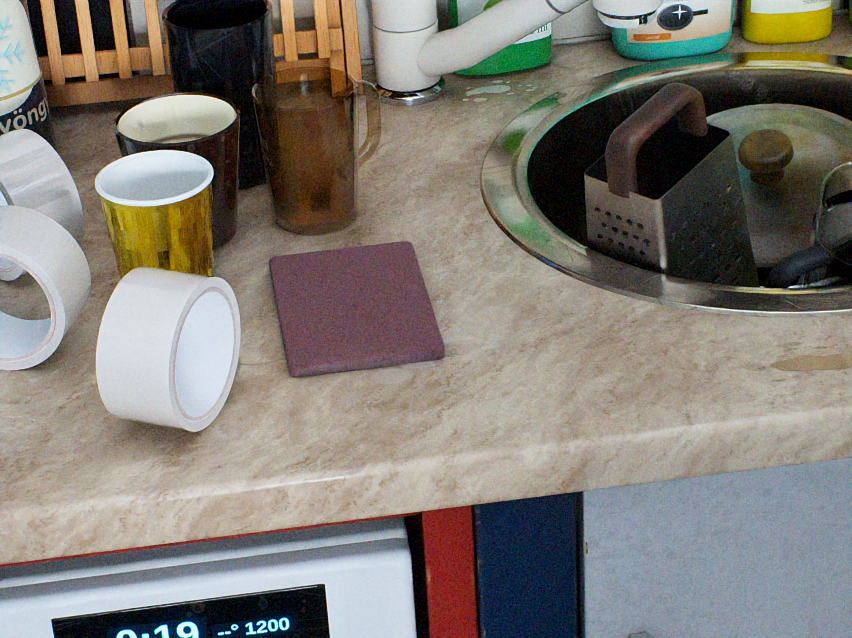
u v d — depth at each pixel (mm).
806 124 1592
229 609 1265
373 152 1576
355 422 1250
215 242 1444
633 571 1297
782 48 1707
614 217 1393
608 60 1704
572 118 1617
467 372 1293
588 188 1395
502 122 1611
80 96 1649
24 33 1511
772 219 1520
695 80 1669
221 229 1442
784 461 1247
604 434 1225
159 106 1459
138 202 1309
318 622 1280
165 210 1314
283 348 1330
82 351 1340
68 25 1673
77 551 1206
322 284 1382
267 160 1528
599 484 1236
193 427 1236
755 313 1335
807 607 1331
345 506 1218
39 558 1206
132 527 1203
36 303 1399
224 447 1234
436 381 1286
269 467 1213
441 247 1438
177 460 1225
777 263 1494
